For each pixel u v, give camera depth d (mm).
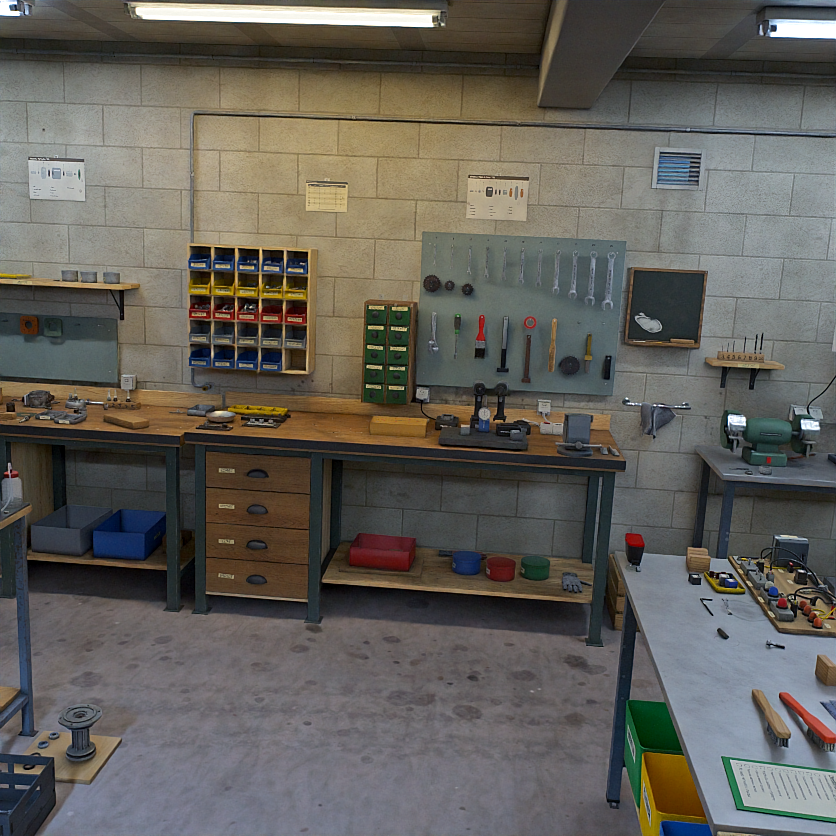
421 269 4520
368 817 2896
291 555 4256
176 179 4574
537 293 4491
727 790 1669
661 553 4719
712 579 2713
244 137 4503
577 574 4532
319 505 4196
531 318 4476
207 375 4757
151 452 4868
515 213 4450
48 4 3747
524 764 3227
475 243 4471
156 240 4643
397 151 4449
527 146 4389
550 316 4507
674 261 4431
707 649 2248
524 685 3795
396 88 4393
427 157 4442
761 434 4192
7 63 4539
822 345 4444
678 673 2115
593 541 4668
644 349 4525
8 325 4772
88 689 3601
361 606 4515
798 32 3283
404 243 4532
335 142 4468
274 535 4244
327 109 4441
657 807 2651
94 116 4550
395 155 4454
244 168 4532
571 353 4532
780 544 2789
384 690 3701
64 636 4046
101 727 3337
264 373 4727
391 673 3846
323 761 3189
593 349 4519
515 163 4410
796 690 2060
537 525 4751
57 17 3985
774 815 1602
